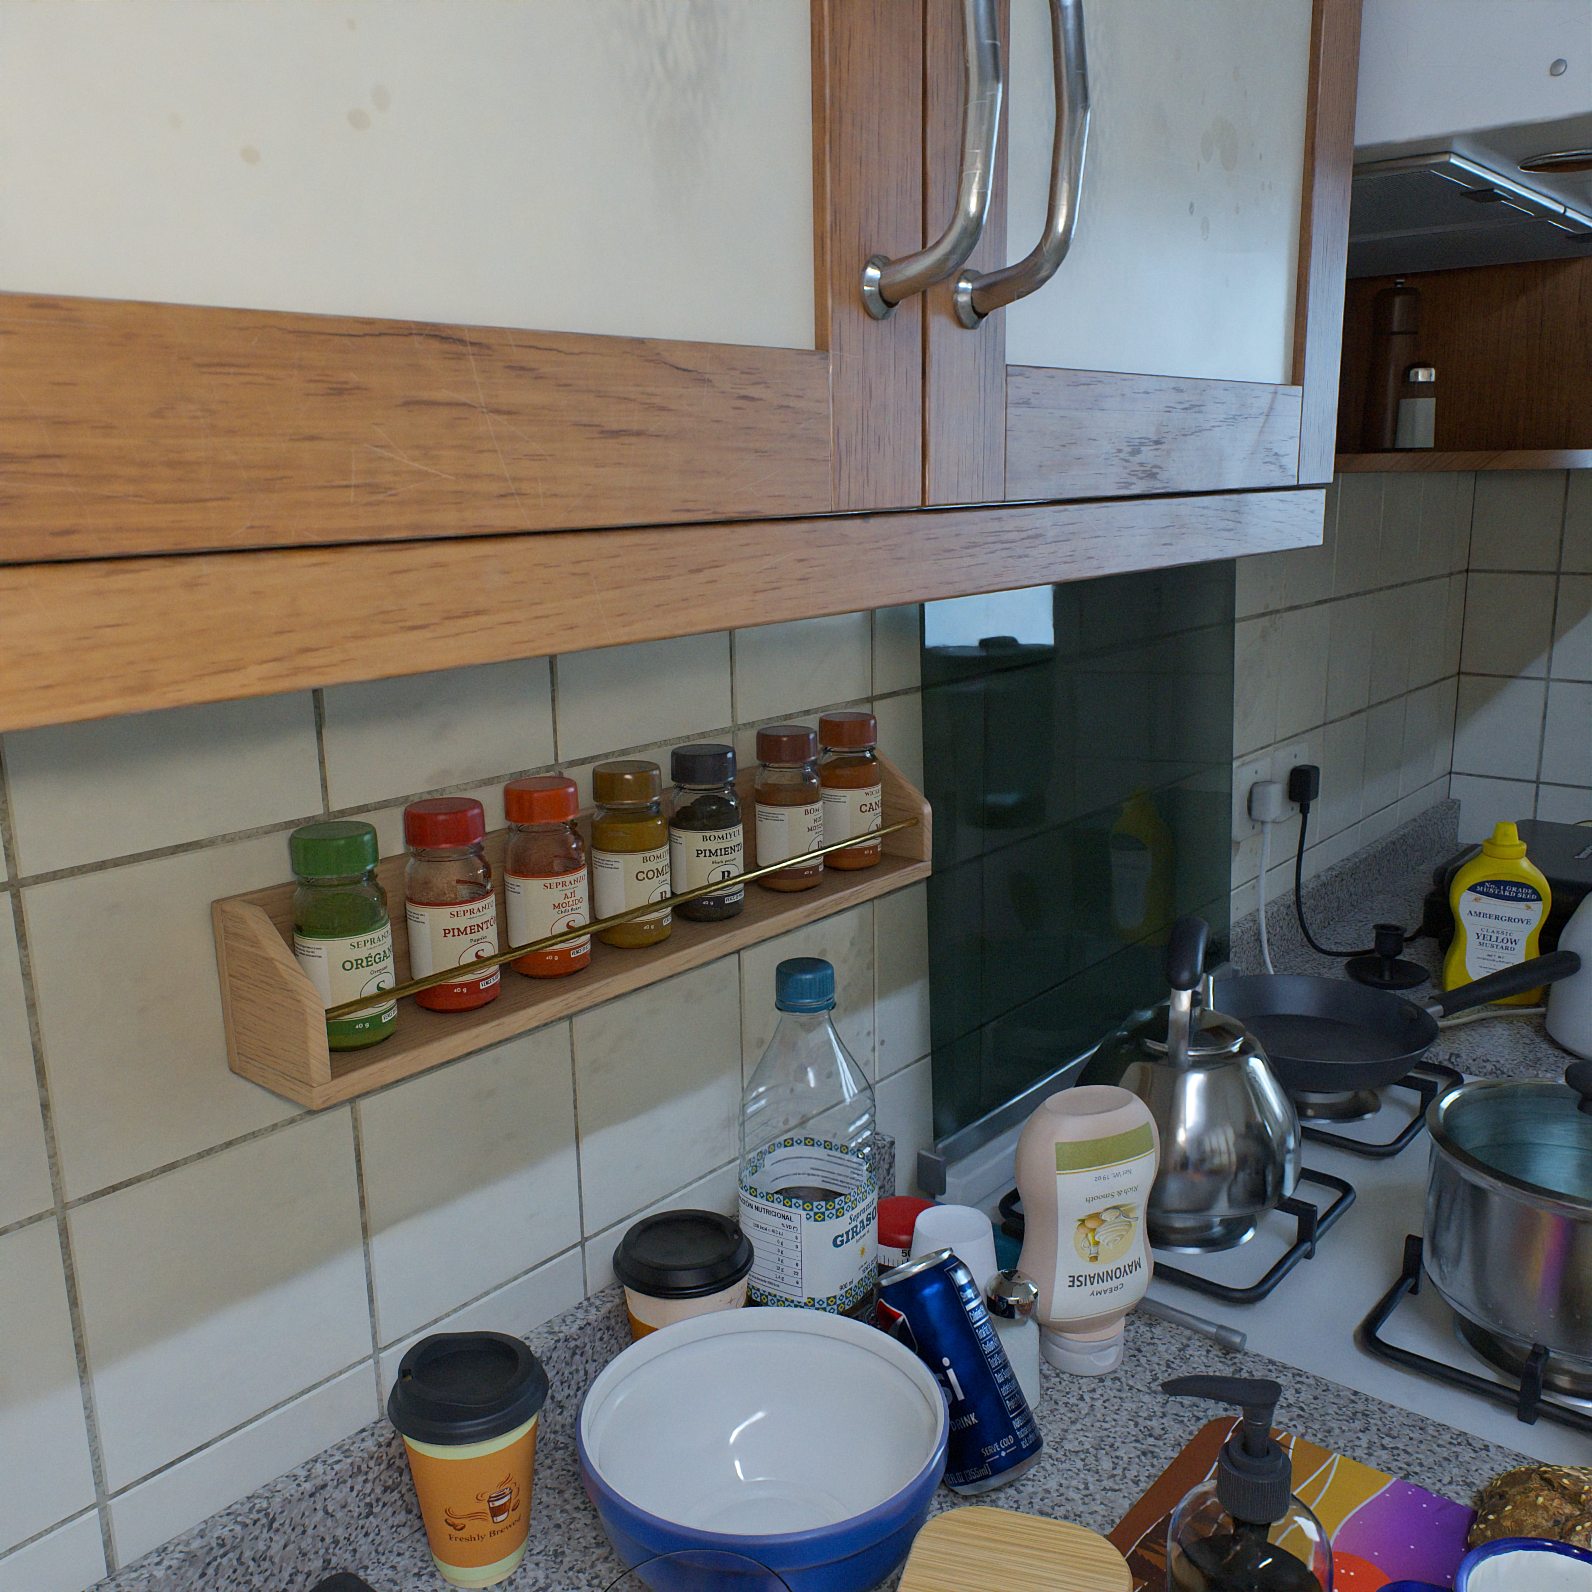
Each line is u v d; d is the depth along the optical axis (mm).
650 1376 810
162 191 312
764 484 460
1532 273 1492
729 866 867
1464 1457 848
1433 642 2048
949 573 552
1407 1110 1325
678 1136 961
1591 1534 734
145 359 308
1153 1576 759
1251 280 724
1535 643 2085
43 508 296
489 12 368
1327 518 1687
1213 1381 624
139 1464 696
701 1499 802
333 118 340
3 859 612
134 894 657
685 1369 825
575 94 392
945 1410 746
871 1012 1113
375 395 350
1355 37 766
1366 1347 975
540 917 769
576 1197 897
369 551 359
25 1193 637
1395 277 1514
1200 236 676
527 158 383
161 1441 703
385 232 354
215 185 321
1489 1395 907
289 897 701
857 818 965
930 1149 1136
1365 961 1654
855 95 469
